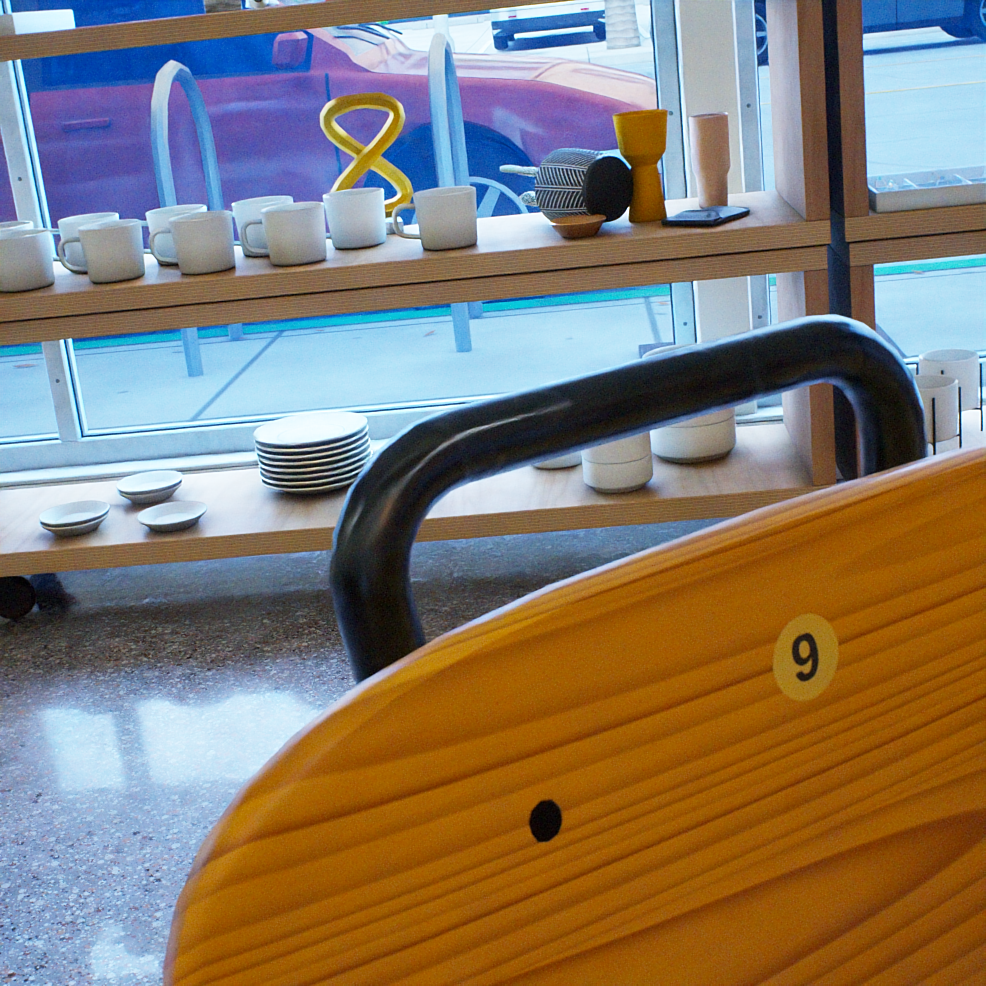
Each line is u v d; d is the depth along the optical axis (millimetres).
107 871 1870
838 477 2977
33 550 2603
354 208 2555
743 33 2822
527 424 430
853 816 446
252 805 335
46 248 2516
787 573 426
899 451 508
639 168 2524
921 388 2581
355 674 423
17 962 1705
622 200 2523
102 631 2617
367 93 2650
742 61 2837
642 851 404
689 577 406
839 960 447
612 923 399
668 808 408
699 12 2763
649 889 406
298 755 342
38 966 1694
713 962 420
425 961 364
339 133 2673
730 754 419
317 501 2700
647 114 2478
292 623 2564
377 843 353
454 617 2517
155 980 1647
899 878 456
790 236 2386
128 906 1791
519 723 378
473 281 2435
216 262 2486
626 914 402
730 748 419
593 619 390
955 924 470
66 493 2905
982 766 469
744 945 426
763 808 427
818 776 438
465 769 368
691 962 416
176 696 2334
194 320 2473
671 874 410
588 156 2499
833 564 434
